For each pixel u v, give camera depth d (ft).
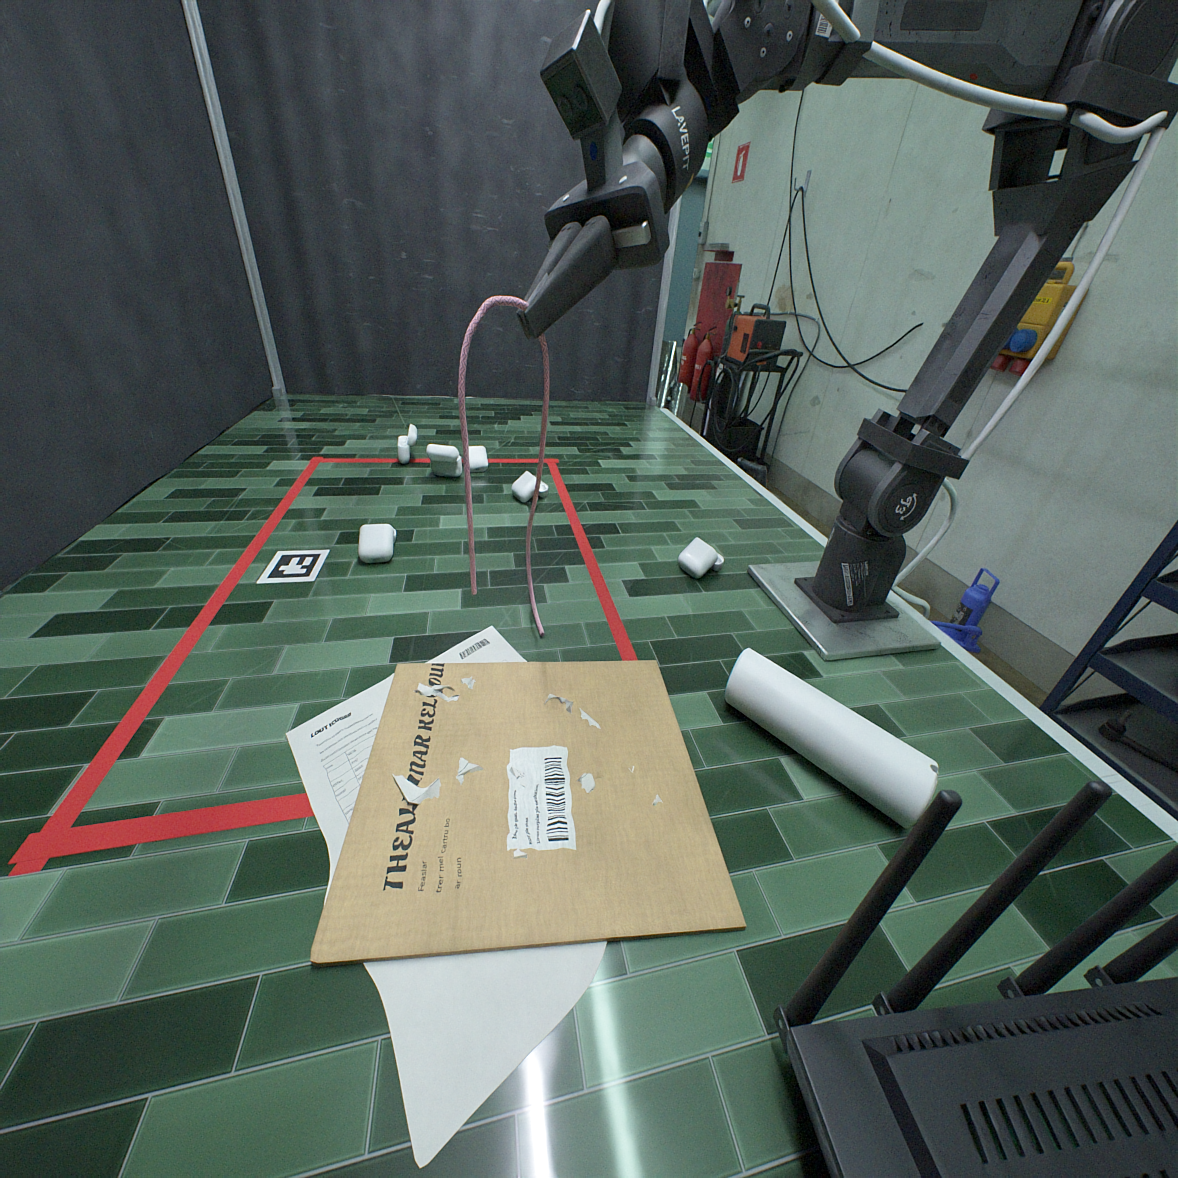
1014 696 1.509
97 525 1.923
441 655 1.450
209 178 2.903
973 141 6.408
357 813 1.016
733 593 1.858
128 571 1.686
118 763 1.087
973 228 6.460
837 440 9.052
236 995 0.772
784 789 1.160
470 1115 0.683
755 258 11.341
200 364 2.726
